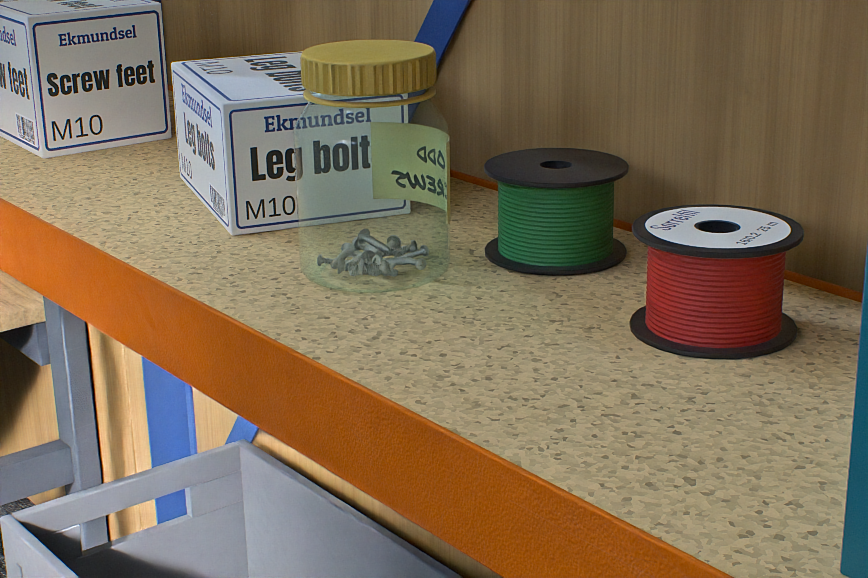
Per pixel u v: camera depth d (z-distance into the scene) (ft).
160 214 2.592
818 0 2.104
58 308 4.486
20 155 3.033
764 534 1.455
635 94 2.439
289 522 3.538
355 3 3.028
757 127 2.246
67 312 4.499
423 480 1.735
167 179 2.824
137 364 4.334
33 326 4.610
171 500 4.152
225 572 3.732
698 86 2.324
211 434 4.035
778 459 1.615
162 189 2.754
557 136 2.618
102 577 3.501
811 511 1.499
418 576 3.117
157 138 3.137
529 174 2.230
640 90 2.428
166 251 2.384
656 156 2.432
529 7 2.602
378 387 1.829
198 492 3.615
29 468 4.586
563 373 1.861
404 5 2.896
